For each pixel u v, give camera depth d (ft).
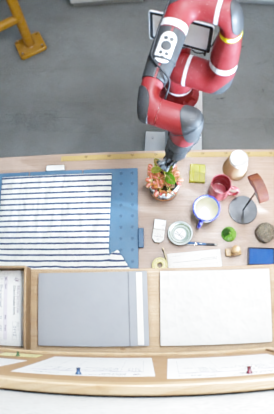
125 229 5.046
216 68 4.452
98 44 9.559
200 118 3.561
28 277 3.337
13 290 3.359
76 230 5.055
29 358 2.390
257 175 4.238
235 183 5.179
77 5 10.003
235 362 2.093
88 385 1.345
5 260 4.981
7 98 9.212
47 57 9.523
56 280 3.365
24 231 5.082
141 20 9.750
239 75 9.100
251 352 2.703
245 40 9.429
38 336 3.227
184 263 4.901
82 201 5.166
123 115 8.890
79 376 1.660
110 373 1.768
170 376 1.651
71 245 5.000
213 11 3.557
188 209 5.103
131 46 9.487
